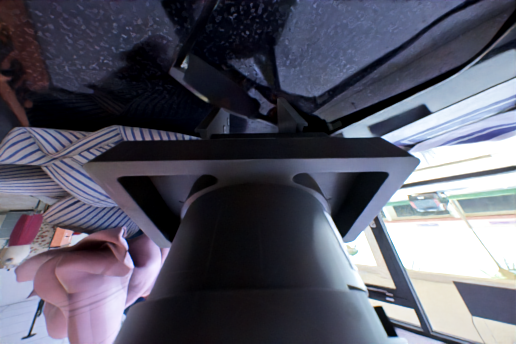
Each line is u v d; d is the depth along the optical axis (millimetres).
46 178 145
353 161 54
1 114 135
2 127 151
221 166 54
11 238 2722
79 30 85
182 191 81
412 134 241
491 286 1382
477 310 1409
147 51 98
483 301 1396
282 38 97
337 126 160
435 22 96
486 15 95
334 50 107
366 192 71
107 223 175
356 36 100
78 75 109
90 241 115
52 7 76
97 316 97
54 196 166
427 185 1831
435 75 136
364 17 91
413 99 164
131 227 195
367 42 104
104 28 85
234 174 56
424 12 91
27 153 134
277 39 98
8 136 130
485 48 94
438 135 253
